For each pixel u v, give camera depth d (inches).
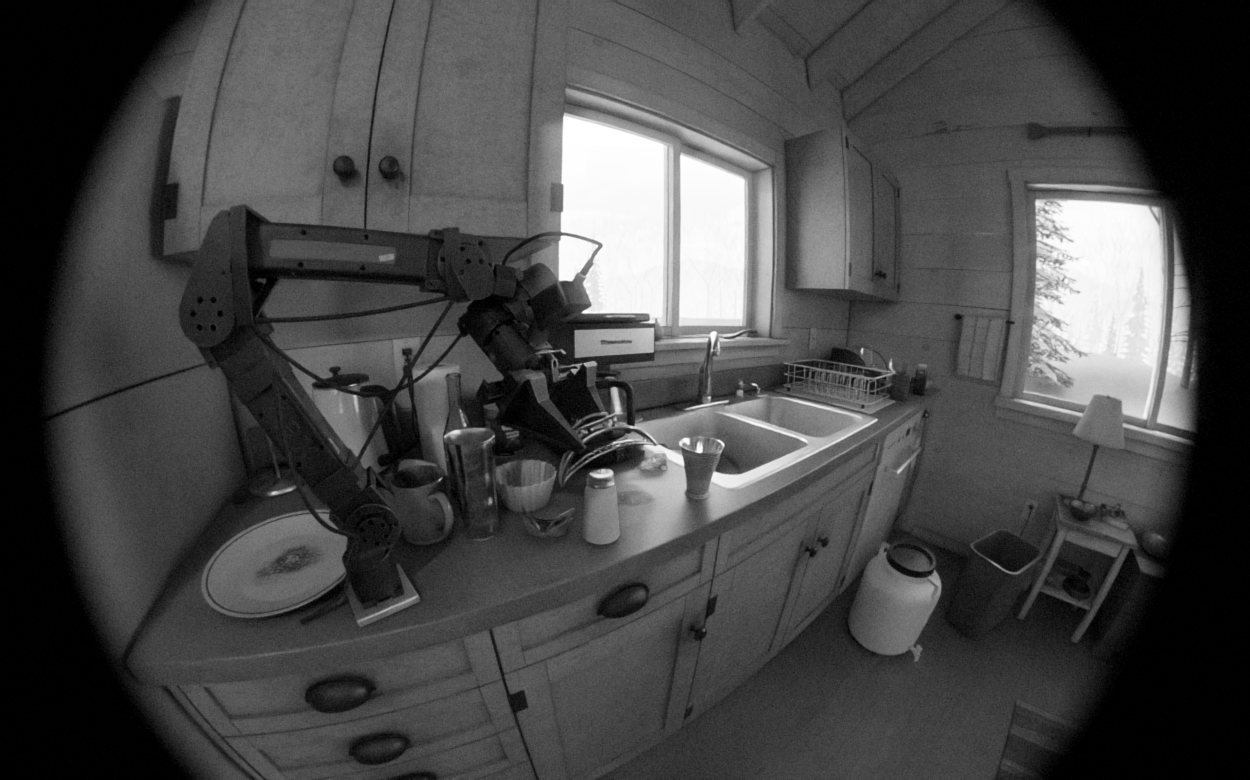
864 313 76.68
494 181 22.56
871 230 56.01
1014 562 39.60
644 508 23.95
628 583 21.59
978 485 55.86
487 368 37.15
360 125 16.61
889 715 30.47
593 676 21.91
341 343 28.68
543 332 14.49
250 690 9.59
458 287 13.21
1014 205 42.57
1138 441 26.45
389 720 13.74
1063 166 32.02
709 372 46.04
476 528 19.45
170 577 10.63
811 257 57.08
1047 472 43.02
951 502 61.11
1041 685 23.72
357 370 29.93
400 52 16.33
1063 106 27.43
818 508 35.10
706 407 49.24
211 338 7.83
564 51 22.16
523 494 22.25
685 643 26.64
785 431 39.01
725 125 47.25
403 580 15.00
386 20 14.98
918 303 64.94
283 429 9.09
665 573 23.37
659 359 48.61
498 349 14.18
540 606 16.20
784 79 54.06
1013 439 49.41
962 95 44.26
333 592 13.65
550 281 15.69
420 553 17.84
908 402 52.25
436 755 15.65
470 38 18.61
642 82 39.28
